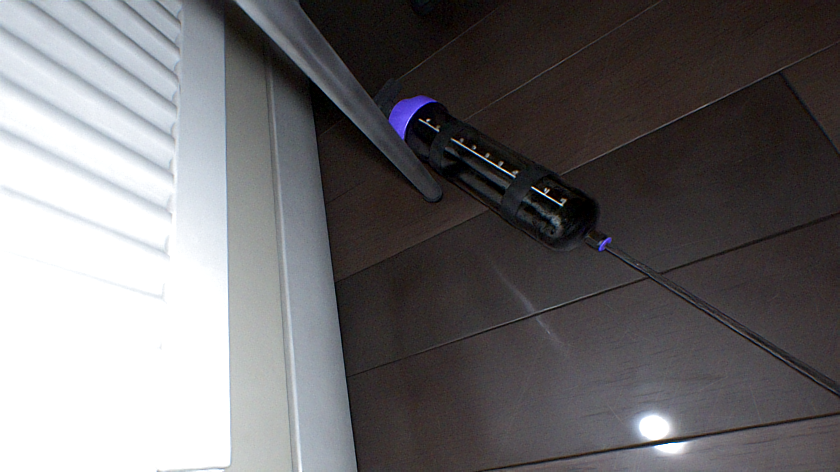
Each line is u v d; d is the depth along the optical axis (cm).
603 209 40.2
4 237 19.0
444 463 43.1
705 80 37.8
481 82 52.1
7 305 18.2
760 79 35.5
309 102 70.3
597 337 37.8
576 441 36.8
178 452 22.0
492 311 44.1
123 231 24.1
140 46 29.4
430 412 45.4
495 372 42.4
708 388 32.6
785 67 34.7
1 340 17.2
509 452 39.8
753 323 32.0
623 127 40.9
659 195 37.7
